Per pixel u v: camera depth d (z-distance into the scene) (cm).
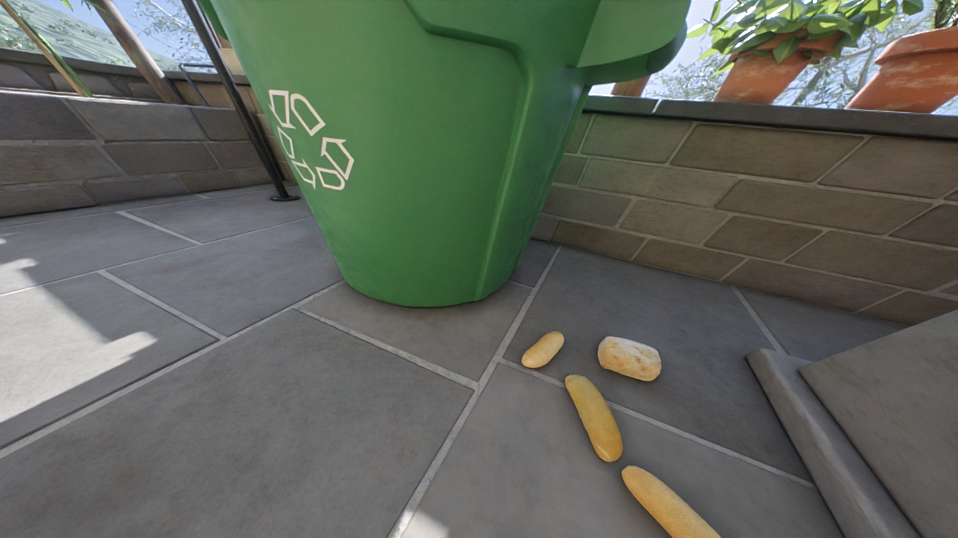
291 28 22.5
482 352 47.4
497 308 59.2
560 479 31.1
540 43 23.9
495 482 30.3
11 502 25.3
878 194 54.5
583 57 27.5
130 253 65.3
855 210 57.1
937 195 51.1
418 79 24.4
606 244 87.1
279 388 37.8
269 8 22.0
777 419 40.9
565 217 87.1
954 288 59.2
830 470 31.9
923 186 51.1
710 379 46.7
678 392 43.6
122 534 24.1
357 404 36.9
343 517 26.6
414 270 45.7
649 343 53.5
